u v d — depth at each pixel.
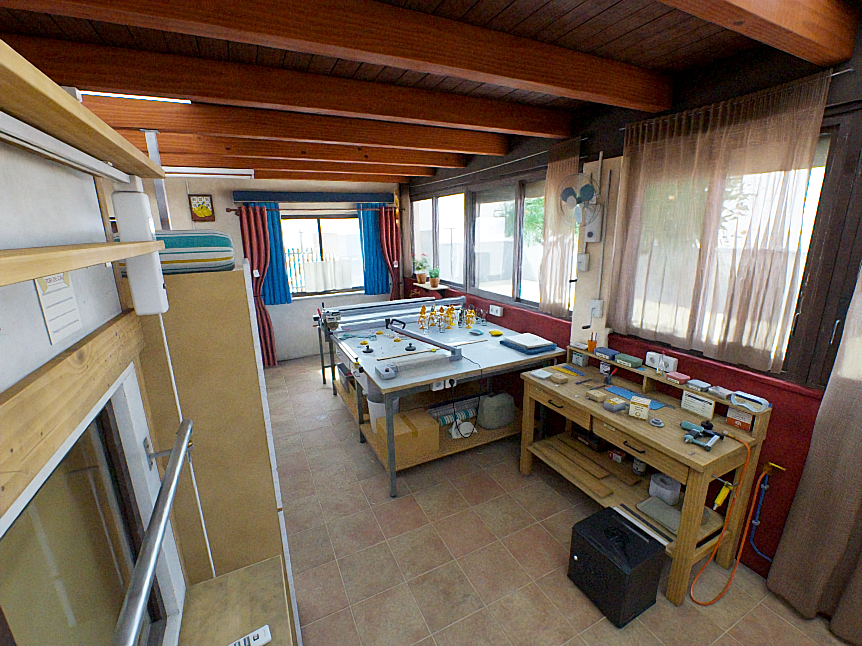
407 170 4.409
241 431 1.223
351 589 1.934
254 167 3.723
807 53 1.365
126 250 0.538
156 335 1.063
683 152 1.982
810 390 1.668
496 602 1.849
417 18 1.368
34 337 0.502
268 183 4.850
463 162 3.919
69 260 0.358
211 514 1.237
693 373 2.135
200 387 1.142
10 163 0.497
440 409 3.260
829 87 1.483
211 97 1.731
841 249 1.554
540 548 2.157
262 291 4.945
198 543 1.238
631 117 2.256
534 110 2.500
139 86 1.609
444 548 2.174
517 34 1.551
